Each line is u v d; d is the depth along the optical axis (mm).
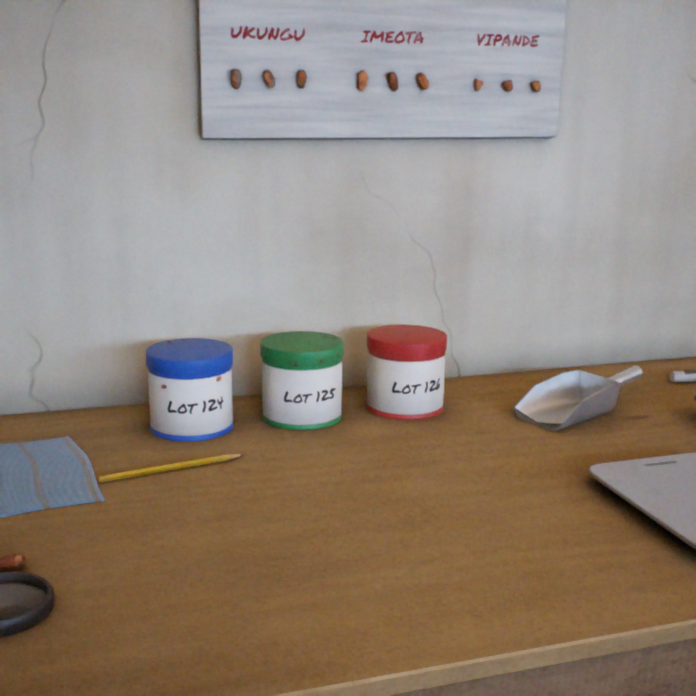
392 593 807
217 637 739
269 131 1228
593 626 762
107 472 1045
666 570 852
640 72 1381
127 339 1255
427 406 1225
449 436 1167
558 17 1308
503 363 1438
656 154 1425
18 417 1210
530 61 1312
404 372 1205
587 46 1346
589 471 1025
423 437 1162
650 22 1366
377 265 1335
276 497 989
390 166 1303
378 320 1357
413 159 1311
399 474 1052
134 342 1259
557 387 1272
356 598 798
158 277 1247
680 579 836
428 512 960
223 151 1230
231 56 1190
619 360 1500
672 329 1516
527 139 1355
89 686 677
